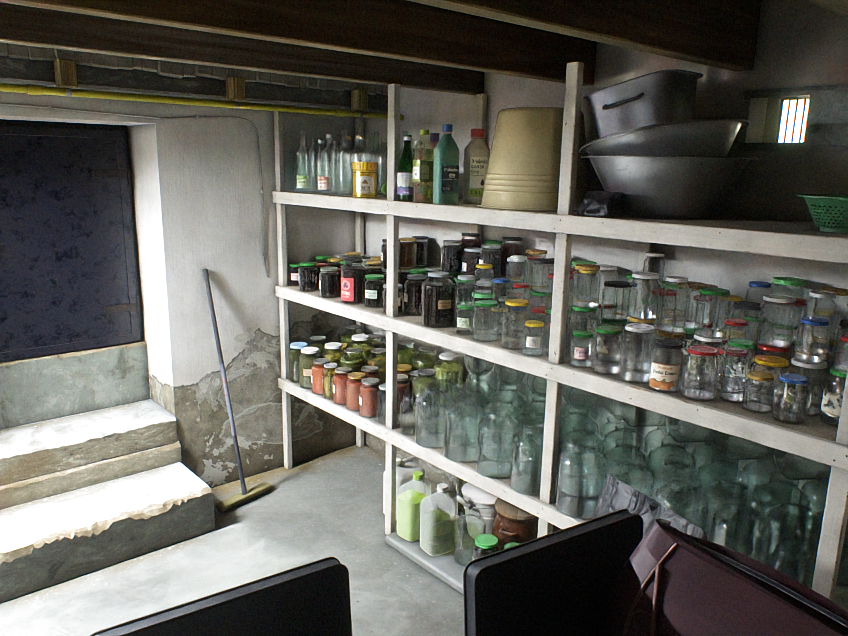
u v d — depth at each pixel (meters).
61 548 2.717
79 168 3.175
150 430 3.272
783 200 2.157
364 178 2.944
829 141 2.031
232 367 3.510
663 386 1.972
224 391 3.361
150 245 3.295
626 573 1.215
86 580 2.760
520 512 2.761
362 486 3.609
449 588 2.753
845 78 1.985
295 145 3.512
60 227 3.168
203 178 3.232
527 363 2.324
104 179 3.254
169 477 3.224
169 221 3.165
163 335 3.326
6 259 3.050
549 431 2.317
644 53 2.442
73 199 3.182
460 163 3.207
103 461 3.148
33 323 3.168
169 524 3.000
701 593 1.126
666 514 1.569
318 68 2.486
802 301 1.995
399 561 2.933
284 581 1.086
